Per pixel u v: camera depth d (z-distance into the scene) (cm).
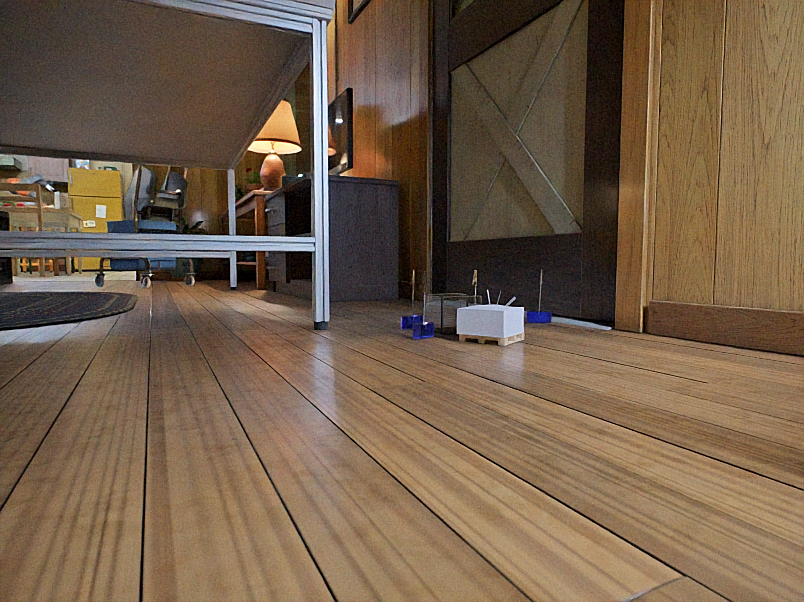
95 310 159.7
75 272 757.5
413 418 51.8
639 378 69.9
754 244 92.6
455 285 185.3
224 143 234.0
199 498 34.3
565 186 136.5
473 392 62.2
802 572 26.1
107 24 116.8
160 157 265.5
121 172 866.6
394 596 24.2
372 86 247.6
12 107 179.7
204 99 170.7
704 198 100.7
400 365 78.4
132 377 69.9
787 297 88.1
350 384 66.0
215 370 74.5
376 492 35.2
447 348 93.4
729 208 96.4
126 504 33.4
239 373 72.5
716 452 42.5
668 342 100.8
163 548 28.3
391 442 44.8
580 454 42.0
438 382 67.4
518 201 154.2
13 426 49.2
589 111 126.5
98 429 48.3
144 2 100.4
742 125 93.9
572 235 133.0
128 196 310.0
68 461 40.5
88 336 108.2
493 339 97.6
